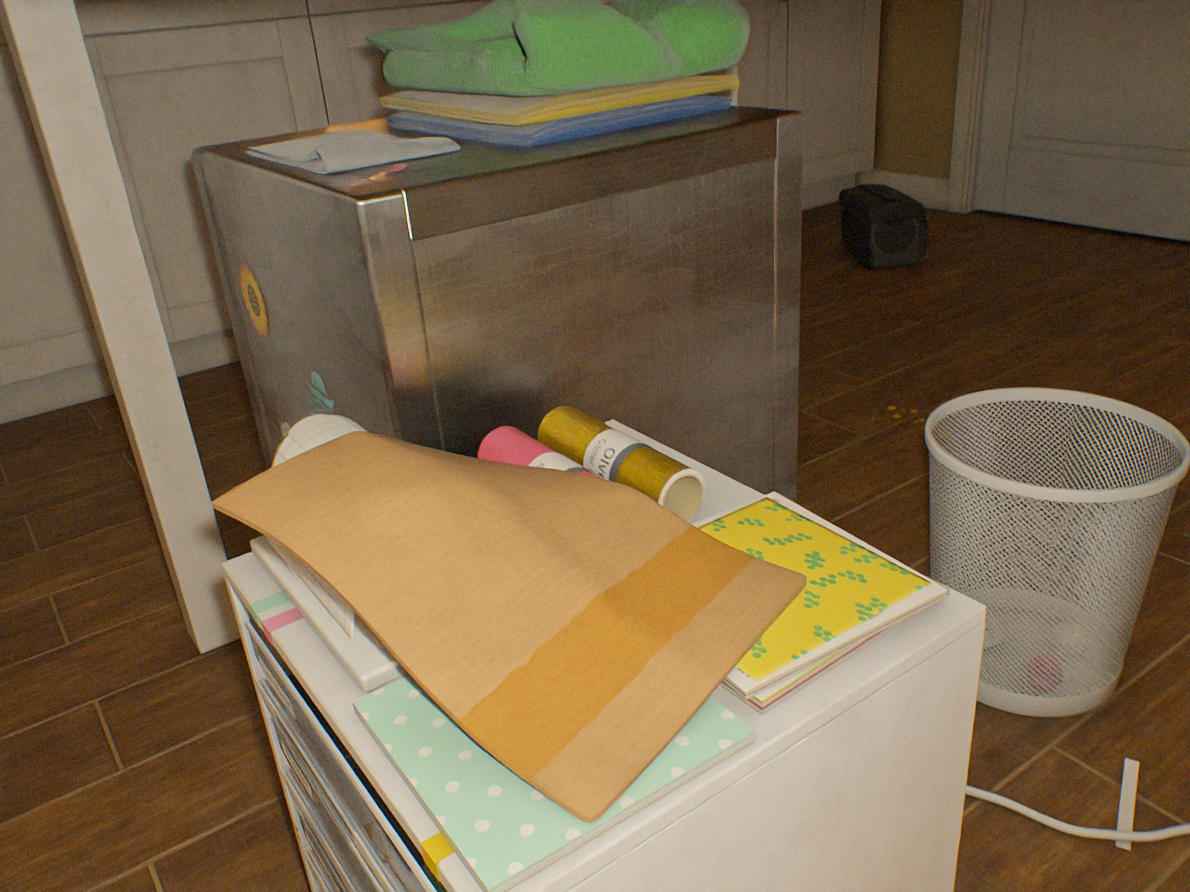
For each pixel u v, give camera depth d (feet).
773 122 3.064
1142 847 2.936
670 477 2.184
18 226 6.196
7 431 6.568
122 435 6.360
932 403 5.876
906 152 10.282
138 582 4.716
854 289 7.958
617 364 3.012
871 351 6.707
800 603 1.872
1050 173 9.138
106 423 6.566
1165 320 6.819
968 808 3.120
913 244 8.297
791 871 1.785
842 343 6.885
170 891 3.057
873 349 6.738
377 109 7.290
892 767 1.884
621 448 2.326
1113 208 8.760
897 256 8.329
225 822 3.300
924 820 2.038
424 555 1.734
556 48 2.722
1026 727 3.416
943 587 1.887
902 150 10.315
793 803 1.715
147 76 6.351
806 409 5.940
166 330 6.886
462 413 2.740
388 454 1.933
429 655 1.631
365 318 2.559
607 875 1.470
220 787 3.445
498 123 2.913
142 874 3.125
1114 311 7.054
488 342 2.717
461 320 2.645
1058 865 2.901
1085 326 6.830
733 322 3.246
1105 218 8.846
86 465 5.980
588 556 1.888
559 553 1.853
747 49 9.131
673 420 3.227
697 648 1.736
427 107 3.259
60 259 6.389
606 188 2.777
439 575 1.723
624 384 3.054
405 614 1.659
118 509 5.422
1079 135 8.816
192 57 6.444
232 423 6.404
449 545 1.764
